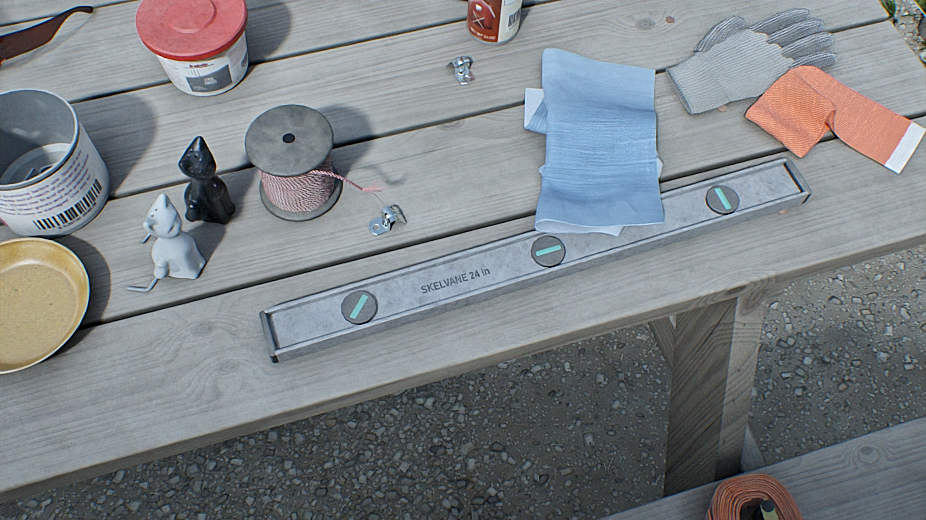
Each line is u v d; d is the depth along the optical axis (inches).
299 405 31.21
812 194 36.18
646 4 41.60
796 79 38.13
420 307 32.27
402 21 40.81
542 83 38.54
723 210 34.80
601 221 33.46
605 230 33.41
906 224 35.50
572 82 38.36
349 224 35.10
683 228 34.20
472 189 36.05
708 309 39.73
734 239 35.01
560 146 36.07
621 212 33.67
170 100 38.18
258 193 35.79
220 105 38.08
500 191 36.02
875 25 41.16
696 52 39.65
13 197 31.71
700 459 45.15
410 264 34.20
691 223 34.70
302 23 40.64
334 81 38.87
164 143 36.99
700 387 42.83
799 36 40.00
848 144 37.40
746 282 34.09
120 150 36.77
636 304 33.46
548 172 36.09
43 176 31.38
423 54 39.77
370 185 36.08
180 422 30.80
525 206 35.67
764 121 37.33
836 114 38.09
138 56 39.46
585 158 36.20
